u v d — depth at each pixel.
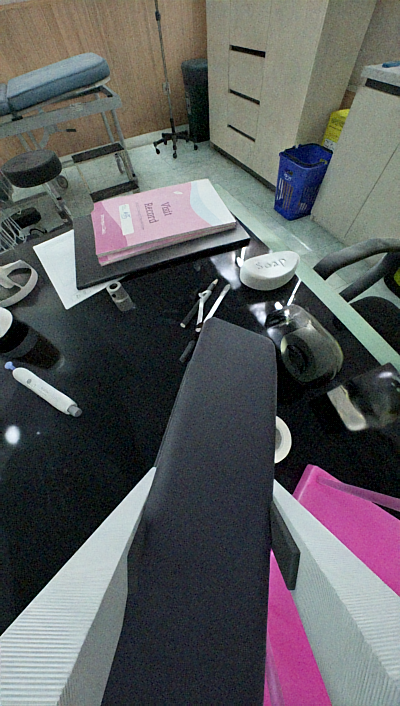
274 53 1.160
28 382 0.216
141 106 2.067
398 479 0.179
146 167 2.081
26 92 1.081
